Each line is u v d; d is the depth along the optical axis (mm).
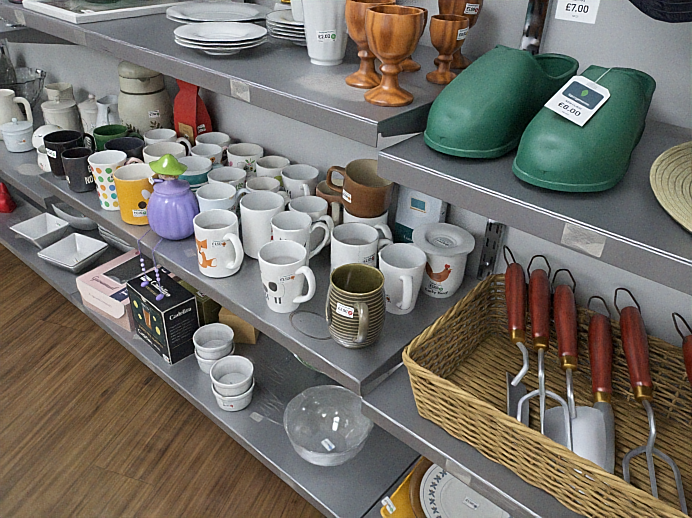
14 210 1929
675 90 741
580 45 796
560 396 847
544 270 971
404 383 867
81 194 1282
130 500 1390
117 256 1714
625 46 759
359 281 907
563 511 695
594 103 548
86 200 1259
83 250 1699
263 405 1241
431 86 739
